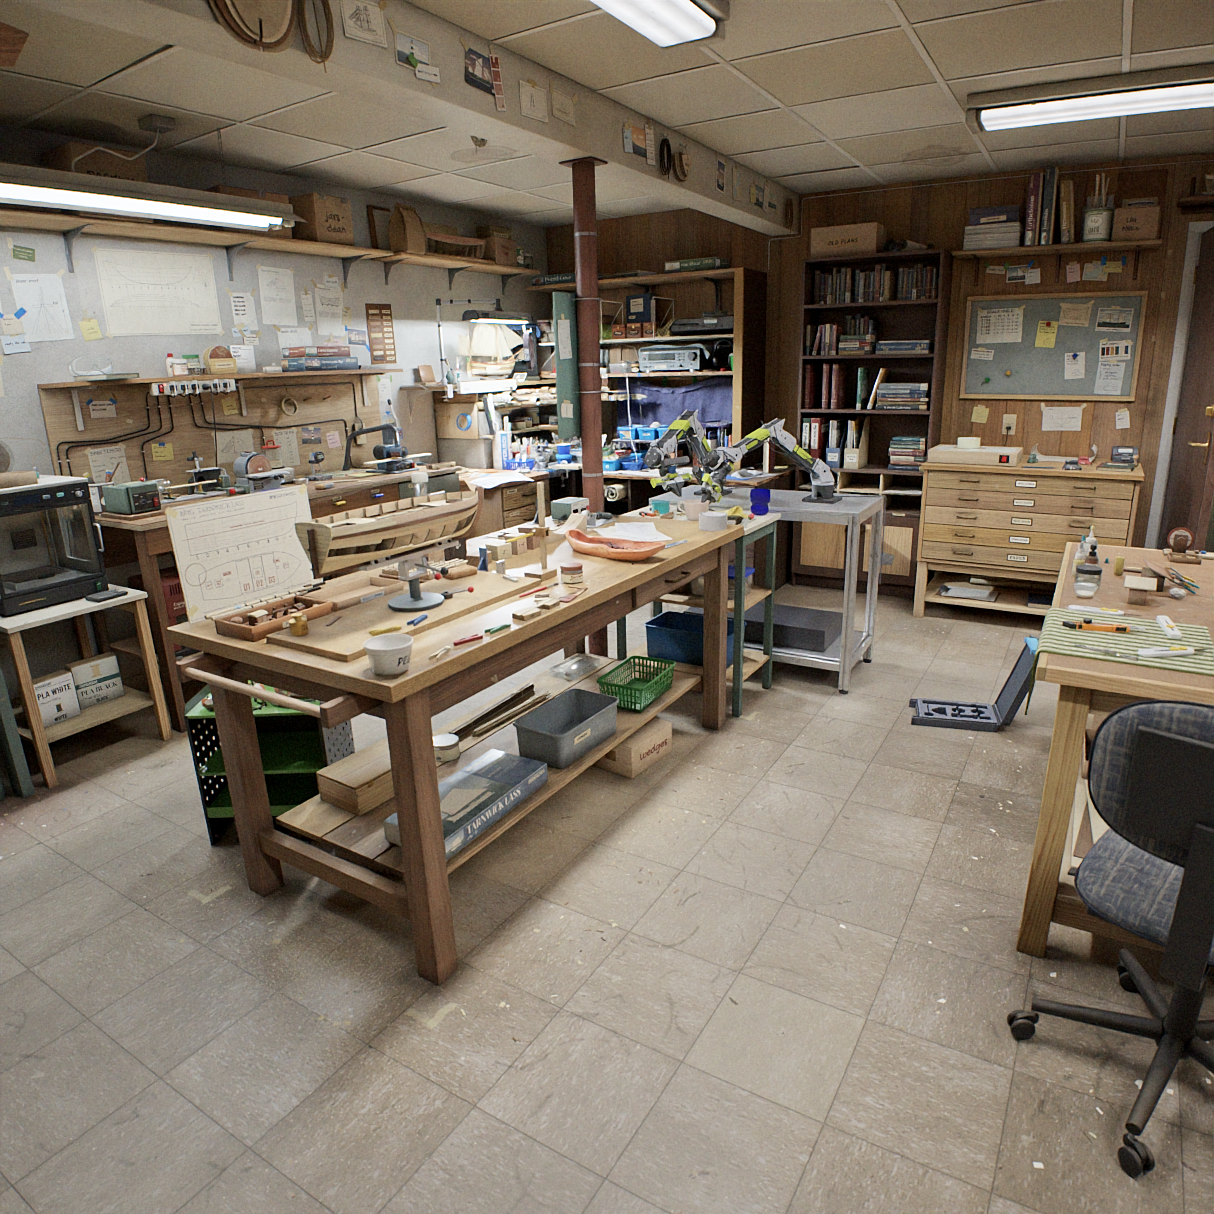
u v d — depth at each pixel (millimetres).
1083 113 2880
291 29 1843
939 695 3434
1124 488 3767
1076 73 2731
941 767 2824
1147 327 4089
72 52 2306
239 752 2083
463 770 2301
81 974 1909
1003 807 2553
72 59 2356
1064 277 4229
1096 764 1300
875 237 4422
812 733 3121
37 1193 1356
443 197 4674
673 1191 1371
